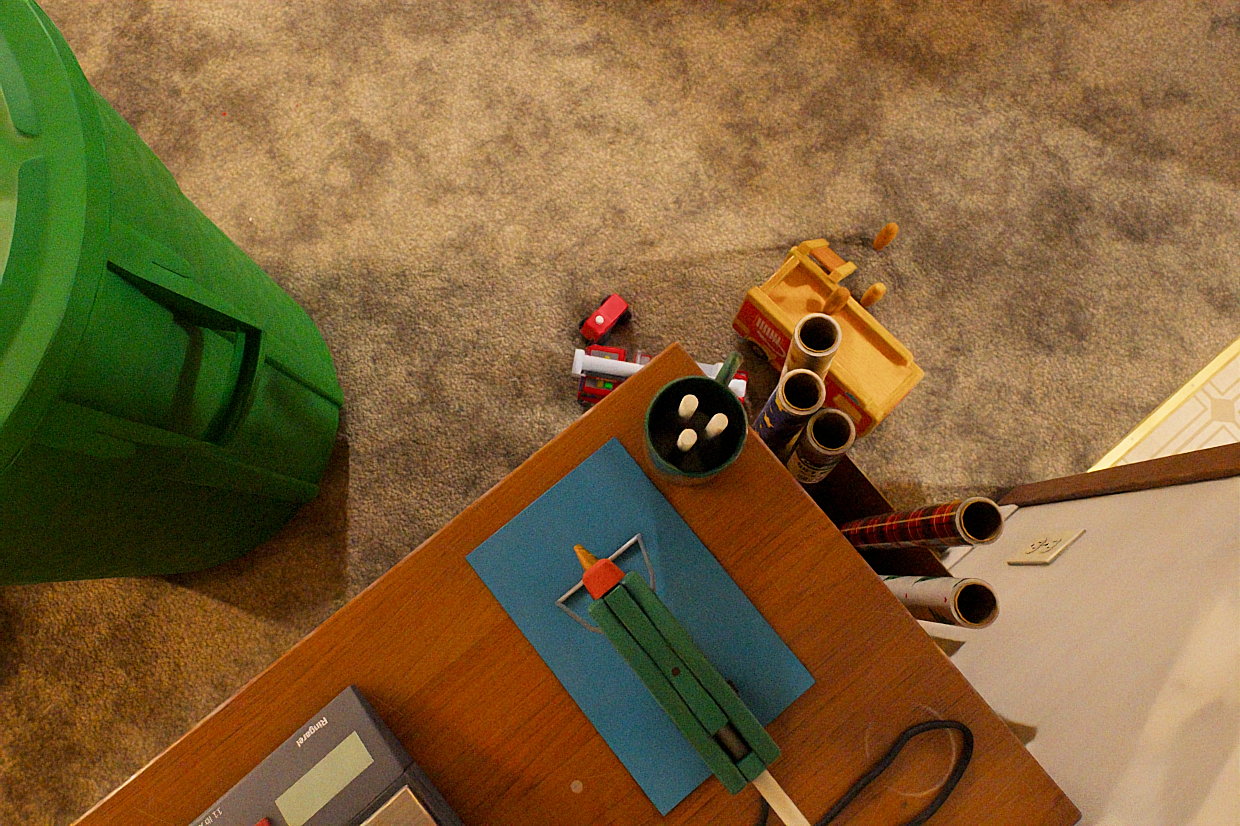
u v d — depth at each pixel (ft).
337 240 5.236
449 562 2.087
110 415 2.496
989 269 5.177
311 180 5.314
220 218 5.270
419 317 5.138
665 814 1.968
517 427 5.003
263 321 3.857
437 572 2.083
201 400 3.258
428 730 2.012
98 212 2.337
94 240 2.314
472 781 1.990
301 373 4.168
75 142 2.311
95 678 4.742
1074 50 5.454
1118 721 2.265
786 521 2.102
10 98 2.310
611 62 5.462
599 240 5.225
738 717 1.540
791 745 2.001
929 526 2.627
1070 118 5.366
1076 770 2.211
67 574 3.445
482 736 2.009
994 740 2.001
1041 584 3.476
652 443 1.863
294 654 2.047
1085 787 2.123
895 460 4.956
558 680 2.032
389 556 4.863
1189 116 5.364
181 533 3.762
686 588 2.066
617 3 5.538
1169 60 5.438
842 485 3.888
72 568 3.362
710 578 2.070
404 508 4.916
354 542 4.878
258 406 3.784
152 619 4.804
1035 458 4.951
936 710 2.015
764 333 4.687
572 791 1.984
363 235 5.240
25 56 2.362
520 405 5.027
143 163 2.869
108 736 4.683
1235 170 5.289
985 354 5.074
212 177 5.324
